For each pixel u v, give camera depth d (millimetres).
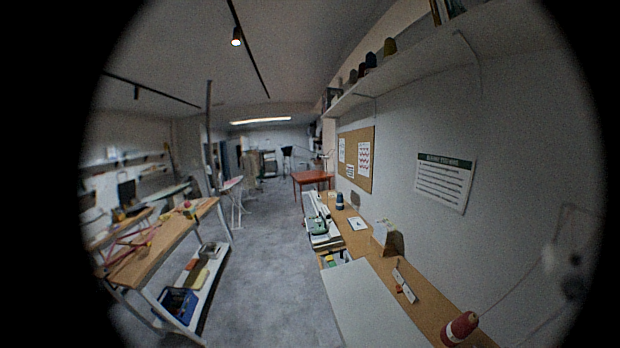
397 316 315
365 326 297
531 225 158
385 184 942
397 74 515
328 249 850
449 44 223
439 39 221
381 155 948
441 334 277
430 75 450
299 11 536
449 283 452
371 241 915
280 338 663
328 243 880
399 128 736
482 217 339
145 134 785
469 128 356
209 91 1087
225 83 1281
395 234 795
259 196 3737
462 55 242
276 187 4640
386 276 647
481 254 327
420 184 638
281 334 699
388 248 789
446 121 447
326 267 719
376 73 536
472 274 349
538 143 127
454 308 372
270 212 2820
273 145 6072
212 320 570
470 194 390
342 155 1667
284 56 1116
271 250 1707
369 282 466
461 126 387
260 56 997
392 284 591
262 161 4424
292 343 645
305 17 610
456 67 320
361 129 1150
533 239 145
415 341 222
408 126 667
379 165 987
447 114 434
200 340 326
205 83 1043
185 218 750
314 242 843
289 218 2628
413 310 430
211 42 498
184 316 348
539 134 119
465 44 183
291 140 6369
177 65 464
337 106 1165
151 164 1029
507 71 151
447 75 372
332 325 842
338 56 1238
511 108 185
